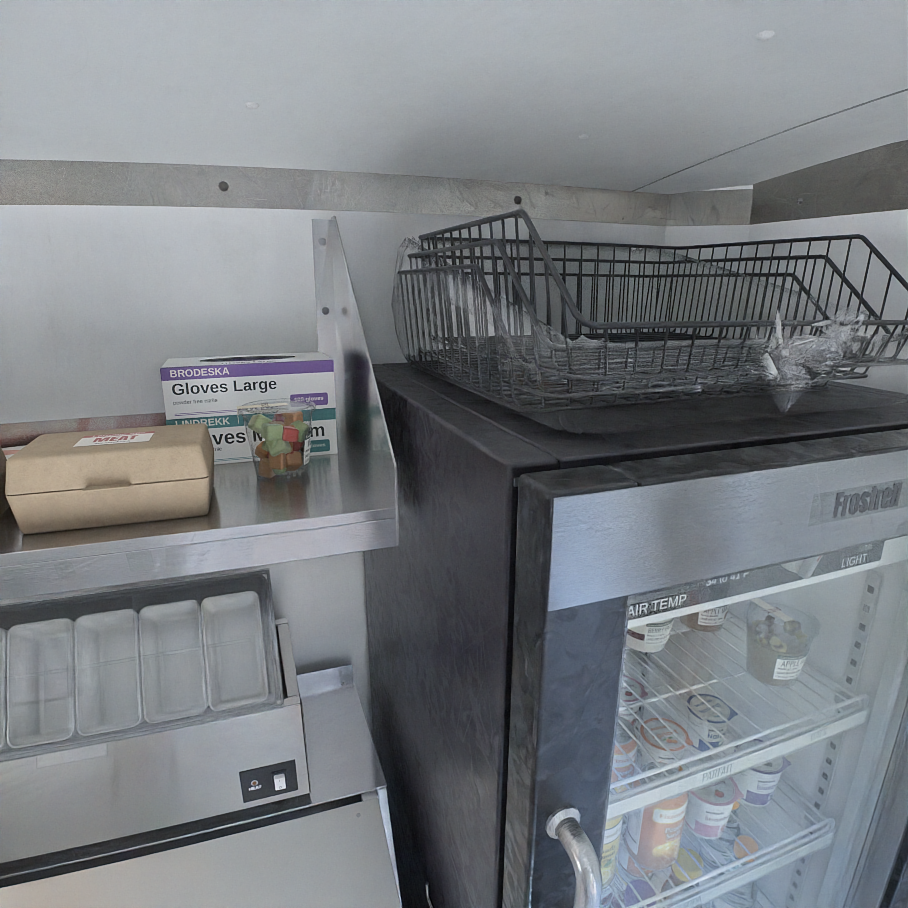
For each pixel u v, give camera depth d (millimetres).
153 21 429
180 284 815
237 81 545
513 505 402
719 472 386
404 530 689
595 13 438
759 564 419
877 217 786
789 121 680
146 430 630
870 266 803
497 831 480
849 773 735
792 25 450
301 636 1014
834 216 846
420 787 737
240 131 676
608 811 572
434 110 639
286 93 579
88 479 545
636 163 855
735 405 592
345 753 851
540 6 428
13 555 506
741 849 789
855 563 605
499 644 437
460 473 485
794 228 913
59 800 652
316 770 819
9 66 481
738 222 1000
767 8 425
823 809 773
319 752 853
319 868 711
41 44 449
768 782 768
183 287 817
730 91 592
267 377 761
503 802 472
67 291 769
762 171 901
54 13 406
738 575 545
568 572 361
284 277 859
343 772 817
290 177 826
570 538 355
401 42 482
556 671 380
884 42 471
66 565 523
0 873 647
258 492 664
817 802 780
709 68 538
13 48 451
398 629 772
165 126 646
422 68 534
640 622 521
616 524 364
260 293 854
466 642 510
